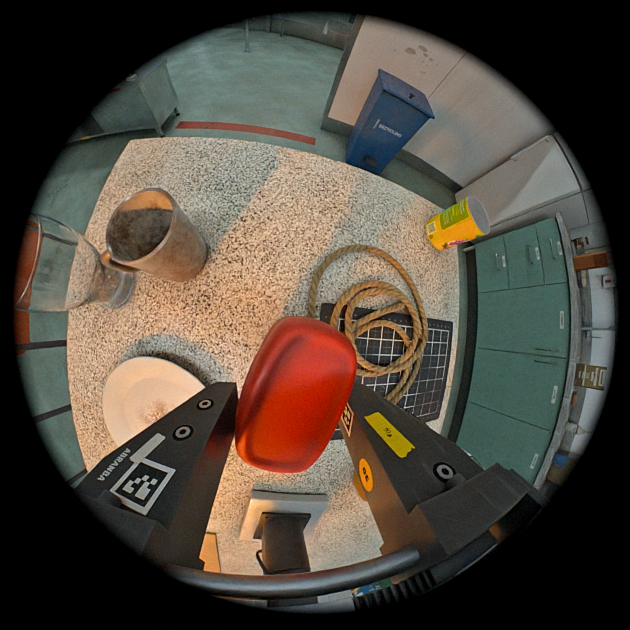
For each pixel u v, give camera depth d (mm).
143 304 181
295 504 202
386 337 265
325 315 241
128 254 123
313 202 246
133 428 159
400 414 67
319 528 227
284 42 1029
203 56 773
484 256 1168
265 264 226
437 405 295
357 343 251
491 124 628
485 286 1161
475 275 1311
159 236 169
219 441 56
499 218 970
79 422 134
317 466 233
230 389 79
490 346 1071
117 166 160
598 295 493
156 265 126
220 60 830
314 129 1055
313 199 246
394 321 270
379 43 390
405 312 280
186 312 198
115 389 152
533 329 760
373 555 259
